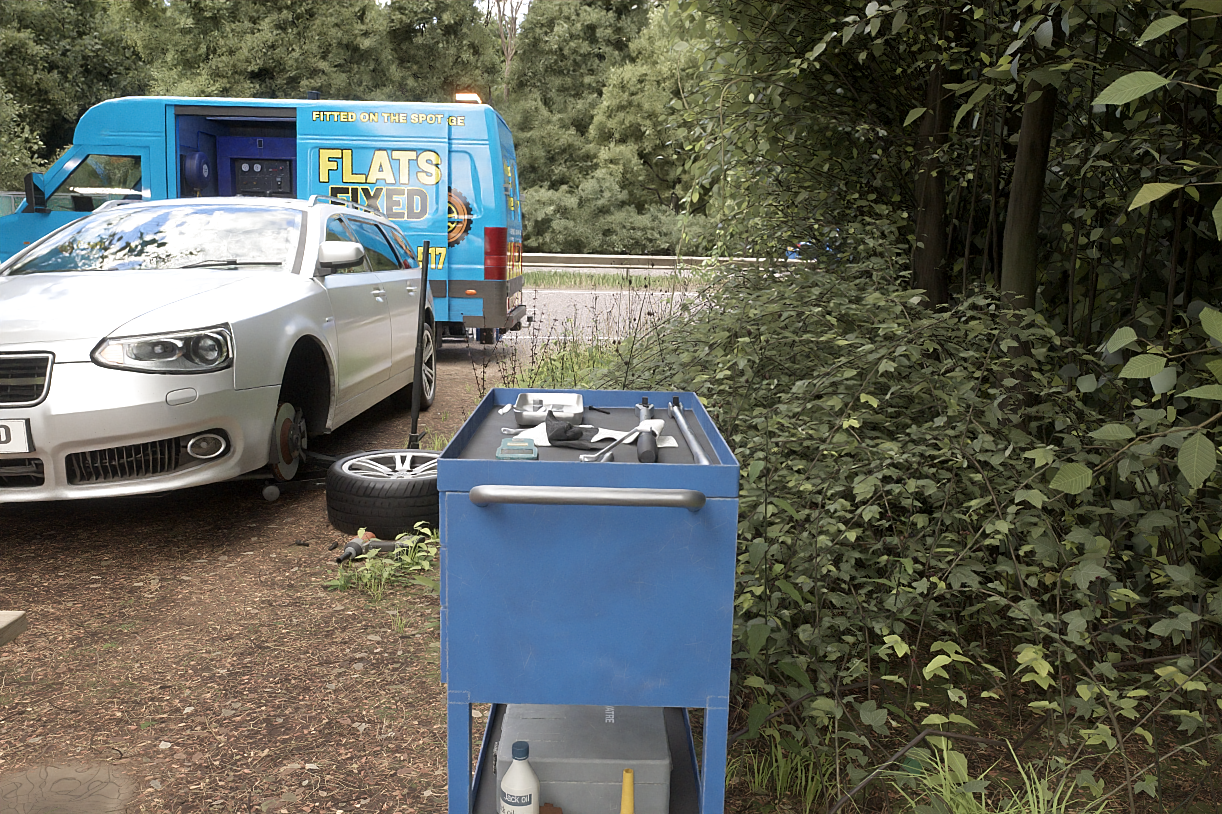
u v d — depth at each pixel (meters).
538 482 1.420
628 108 35.090
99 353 3.299
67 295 3.742
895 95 4.413
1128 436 0.806
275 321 3.888
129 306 3.566
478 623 1.459
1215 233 2.845
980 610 2.508
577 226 33.557
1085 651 2.763
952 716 1.951
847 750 1.872
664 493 1.327
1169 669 1.806
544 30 38.283
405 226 9.088
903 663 2.693
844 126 4.079
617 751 1.794
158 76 34.078
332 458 4.746
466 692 1.479
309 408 4.562
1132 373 0.865
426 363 7.220
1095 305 4.266
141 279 4.035
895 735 2.291
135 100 9.072
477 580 1.447
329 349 4.416
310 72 34.517
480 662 1.470
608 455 1.572
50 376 3.226
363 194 9.062
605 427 1.896
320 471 4.791
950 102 4.294
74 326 3.350
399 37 37.325
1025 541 2.472
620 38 40.457
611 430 1.841
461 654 1.468
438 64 36.741
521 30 39.441
